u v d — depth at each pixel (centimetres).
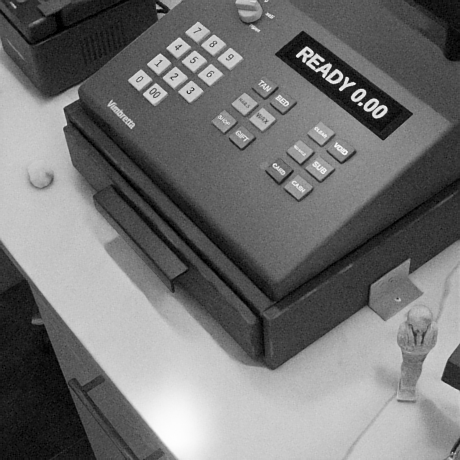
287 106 108.2
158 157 110.4
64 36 131.3
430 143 101.4
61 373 214.5
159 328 112.0
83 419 160.3
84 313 113.9
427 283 113.6
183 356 109.5
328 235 99.7
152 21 139.1
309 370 107.3
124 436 134.5
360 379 106.2
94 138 117.7
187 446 102.4
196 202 106.1
